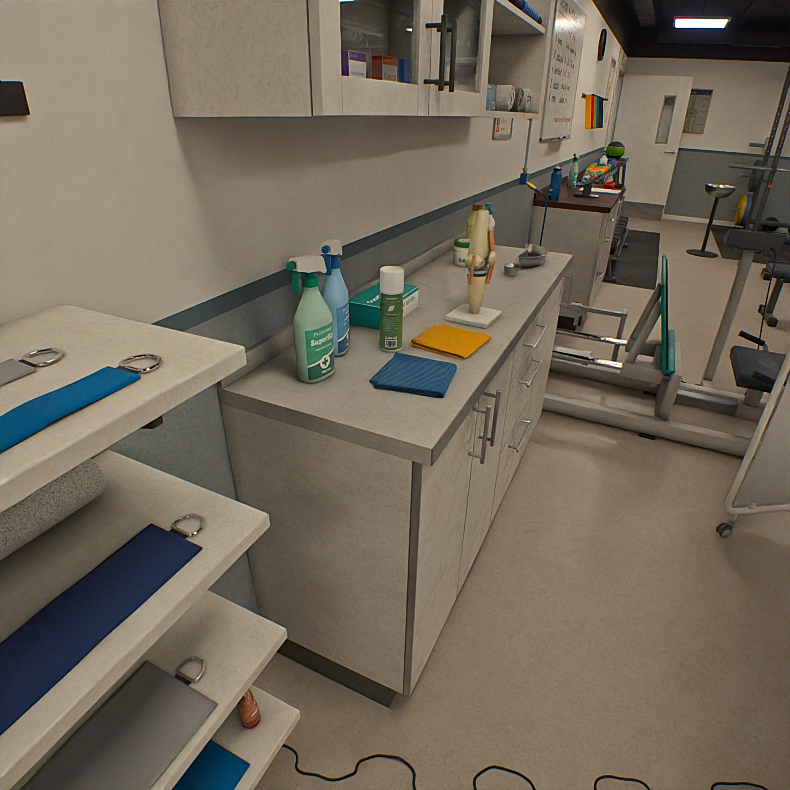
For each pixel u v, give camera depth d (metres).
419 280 1.794
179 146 0.866
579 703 1.389
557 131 3.728
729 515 2.063
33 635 0.538
